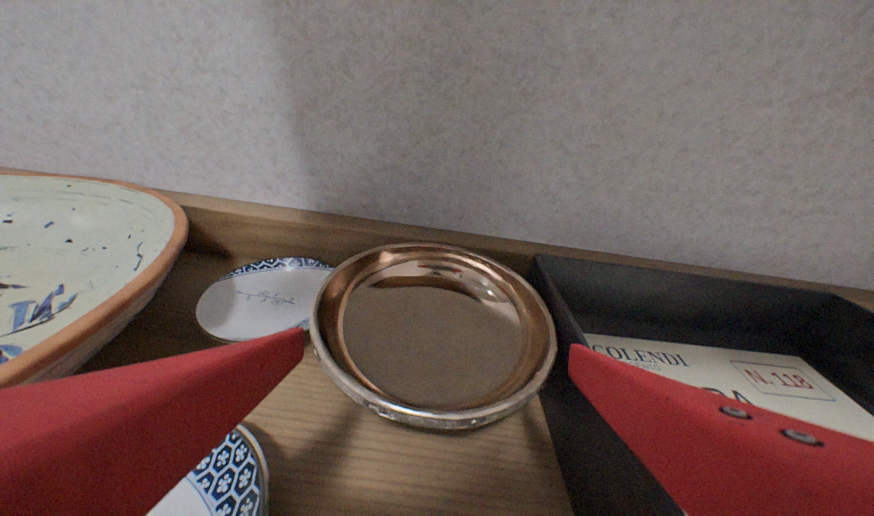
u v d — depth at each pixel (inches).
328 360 4.82
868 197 8.75
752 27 6.91
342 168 9.58
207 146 9.55
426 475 5.25
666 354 8.30
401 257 8.92
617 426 2.68
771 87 7.50
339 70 8.08
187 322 7.64
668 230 9.83
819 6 6.63
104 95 8.94
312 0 7.30
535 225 10.13
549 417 6.28
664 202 9.33
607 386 2.87
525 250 9.67
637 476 3.75
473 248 9.50
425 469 5.33
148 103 8.96
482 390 6.06
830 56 7.08
